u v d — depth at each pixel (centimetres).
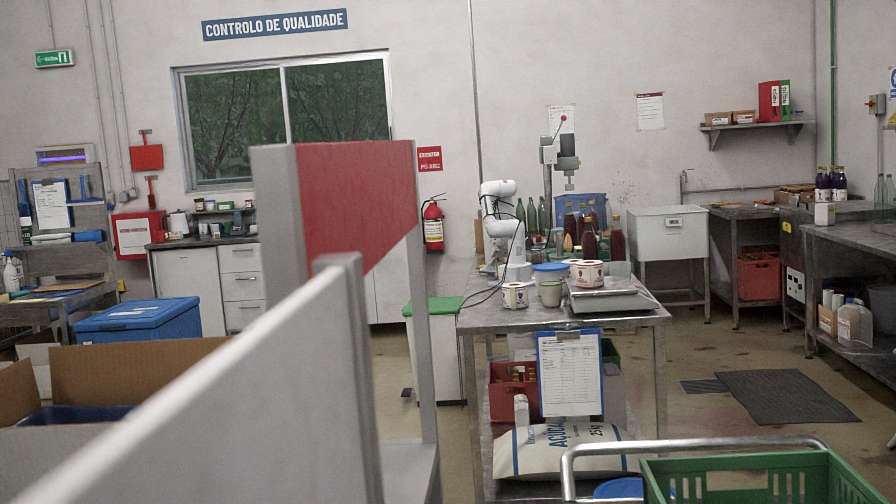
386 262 617.7
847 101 575.2
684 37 634.3
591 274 286.8
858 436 374.8
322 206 73.7
